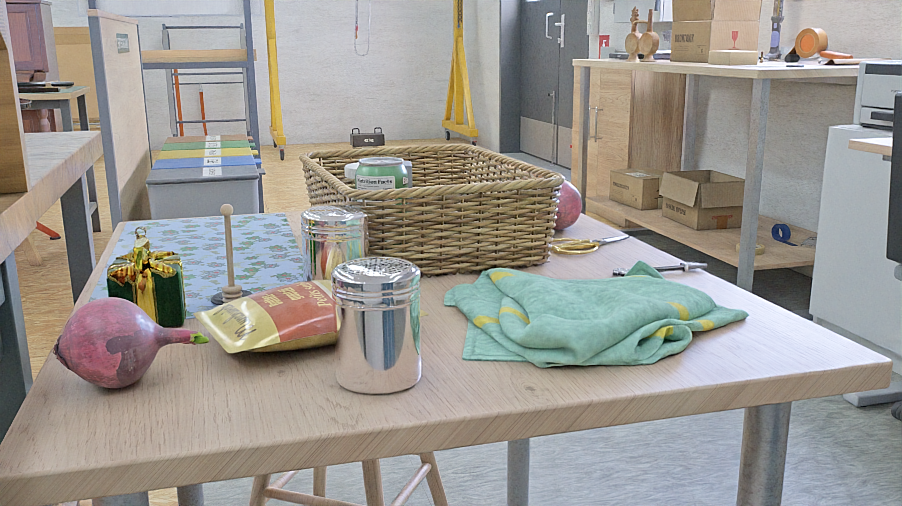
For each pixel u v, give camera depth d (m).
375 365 0.635
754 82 2.758
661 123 4.408
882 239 2.499
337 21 8.074
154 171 2.834
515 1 7.120
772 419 0.745
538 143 6.990
